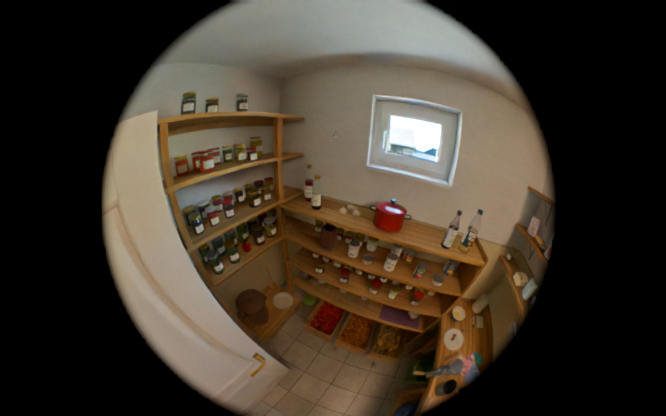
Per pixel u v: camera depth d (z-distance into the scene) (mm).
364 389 751
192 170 705
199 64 432
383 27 322
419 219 995
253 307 1067
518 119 333
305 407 543
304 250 1572
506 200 590
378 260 1069
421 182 908
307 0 181
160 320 132
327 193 1284
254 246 1118
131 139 78
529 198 442
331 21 328
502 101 371
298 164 1316
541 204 339
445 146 817
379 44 476
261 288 1576
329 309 1632
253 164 844
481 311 732
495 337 367
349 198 1206
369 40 456
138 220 121
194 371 154
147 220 139
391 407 437
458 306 830
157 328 113
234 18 189
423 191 920
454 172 772
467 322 700
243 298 1119
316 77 943
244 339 401
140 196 121
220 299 760
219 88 658
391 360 980
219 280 765
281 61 730
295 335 1366
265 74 911
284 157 1065
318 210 1101
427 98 683
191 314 220
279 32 389
